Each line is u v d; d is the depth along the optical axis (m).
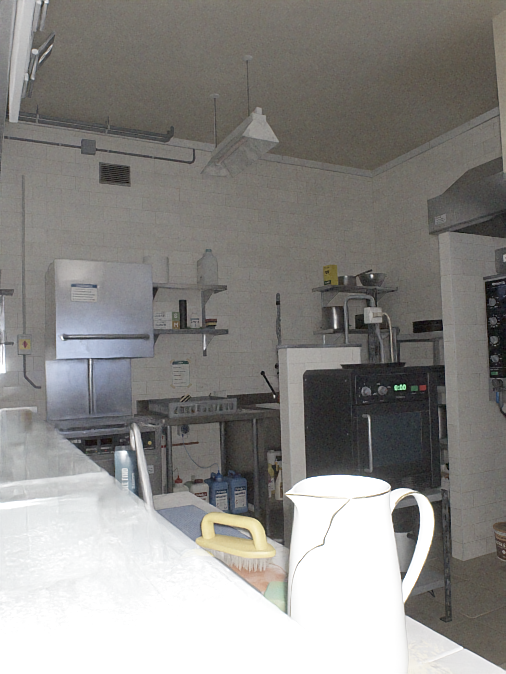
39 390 3.773
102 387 3.870
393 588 0.546
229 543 0.956
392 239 4.975
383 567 0.541
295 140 4.437
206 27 2.888
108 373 3.895
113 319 3.332
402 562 2.500
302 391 2.754
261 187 4.664
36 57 0.588
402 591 0.570
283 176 4.771
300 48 3.116
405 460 2.598
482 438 3.323
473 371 3.317
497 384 2.964
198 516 1.253
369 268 5.148
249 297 4.555
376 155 4.814
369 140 4.477
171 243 4.270
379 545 0.544
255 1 2.687
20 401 3.713
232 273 4.496
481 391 3.340
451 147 4.327
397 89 3.628
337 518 0.541
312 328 4.821
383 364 2.497
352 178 5.116
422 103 3.838
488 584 2.849
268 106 3.827
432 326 4.043
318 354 2.810
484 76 3.473
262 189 4.667
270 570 0.924
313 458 2.610
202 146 4.410
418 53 3.194
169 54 3.133
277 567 0.937
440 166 4.436
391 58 3.244
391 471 2.386
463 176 3.466
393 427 2.695
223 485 3.782
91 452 3.194
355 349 2.918
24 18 0.468
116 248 4.071
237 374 4.467
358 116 4.025
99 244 4.015
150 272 3.454
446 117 4.073
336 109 3.902
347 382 2.362
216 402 3.681
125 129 3.932
